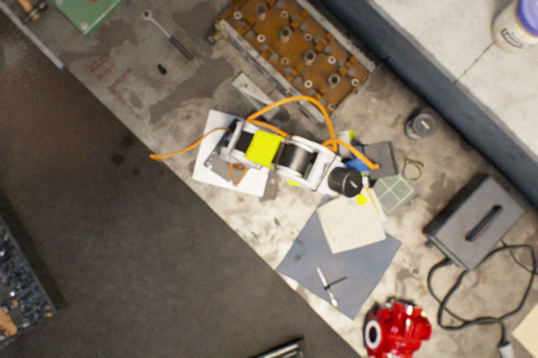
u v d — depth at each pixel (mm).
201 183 1381
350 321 1360
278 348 2215
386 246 1373
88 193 2251
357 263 1370
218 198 1378
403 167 1390
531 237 1381
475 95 654
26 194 2248
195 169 1373
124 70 1399
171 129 1390
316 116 1278
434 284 1369
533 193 1354
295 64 1321
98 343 2207
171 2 1414
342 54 1318
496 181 1282
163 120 1391
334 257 1370
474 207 1275
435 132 1398
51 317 2212
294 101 1322
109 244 2237
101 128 2272
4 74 2283
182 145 1387
